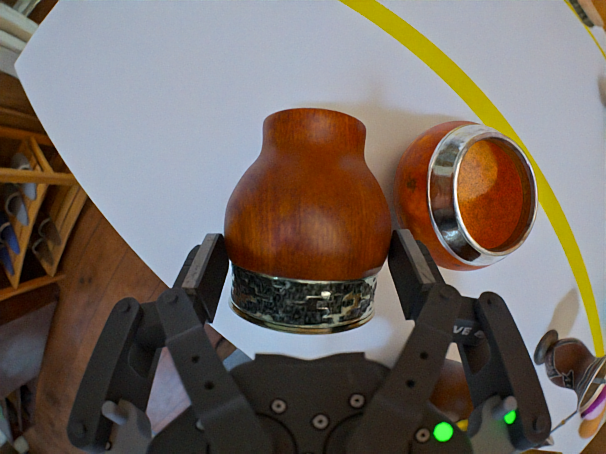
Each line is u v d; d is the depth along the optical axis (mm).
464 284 186
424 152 128
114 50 172
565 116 167
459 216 110
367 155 179
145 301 934
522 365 53
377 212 109
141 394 70
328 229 98
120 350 66
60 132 181
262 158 119
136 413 55
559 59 158
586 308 186
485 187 165
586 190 173
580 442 223
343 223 100
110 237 913
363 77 173
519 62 164
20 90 432
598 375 101
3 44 248
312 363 67
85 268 930
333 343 192
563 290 185
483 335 77
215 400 52
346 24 168
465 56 167
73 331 967
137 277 925
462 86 170
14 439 748
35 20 785
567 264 182
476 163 163
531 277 184
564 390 199
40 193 569
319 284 104
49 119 179
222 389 54
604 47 140
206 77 175
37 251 811
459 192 173
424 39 167
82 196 799
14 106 447
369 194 109
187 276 96
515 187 137
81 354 980
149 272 921
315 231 98
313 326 106
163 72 175
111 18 168
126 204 186
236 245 111
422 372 55
